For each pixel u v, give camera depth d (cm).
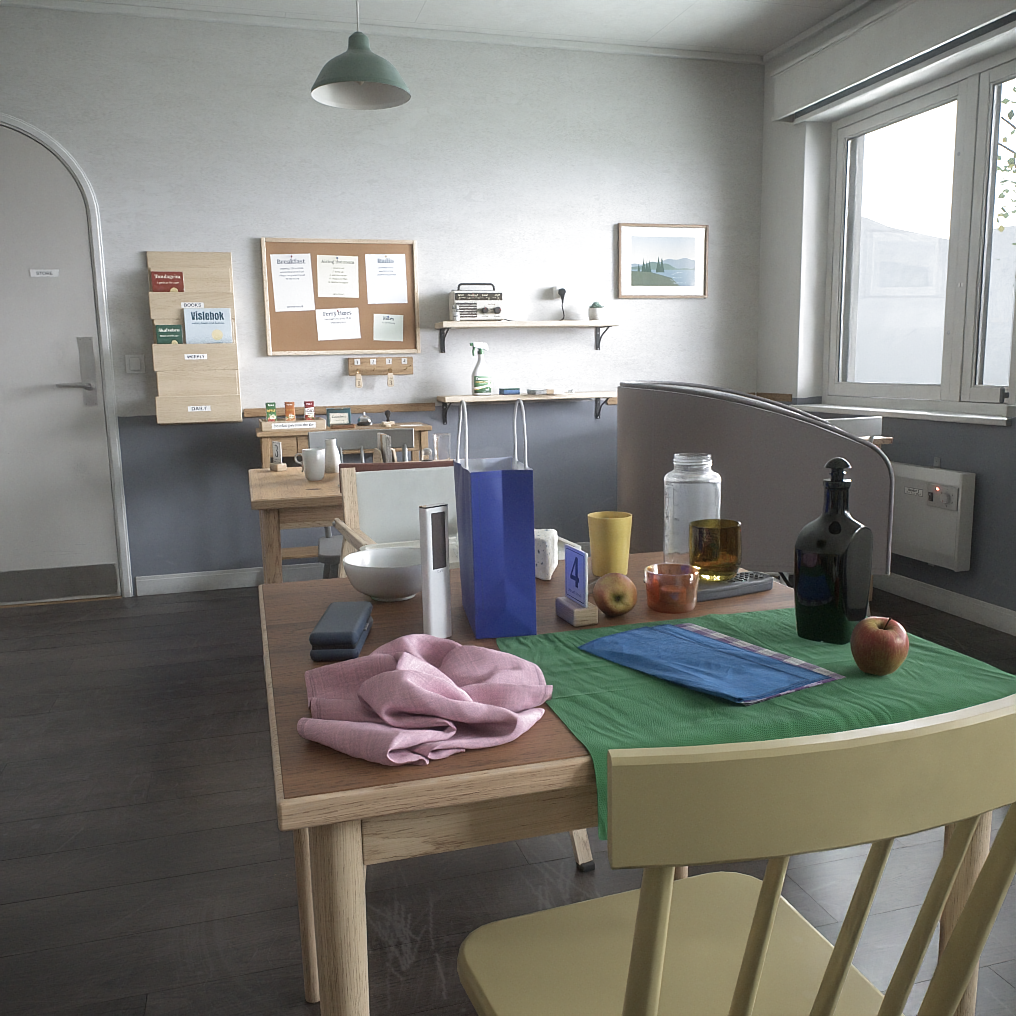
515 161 466.1
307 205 441.6
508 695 91.7
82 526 434.1
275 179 435.8
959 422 373.5
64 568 434.6
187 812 227.3
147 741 271.2
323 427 428.1
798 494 225.1
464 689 91.9
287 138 434.5
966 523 368.8
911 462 405.8
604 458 504.2
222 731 277.5
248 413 447.5
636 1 412.8
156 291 423.8
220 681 321.9
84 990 162.7
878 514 221.9
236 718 287.6
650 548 245.5
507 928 104.0
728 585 135.3
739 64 491.5
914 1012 153.1
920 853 201.9
